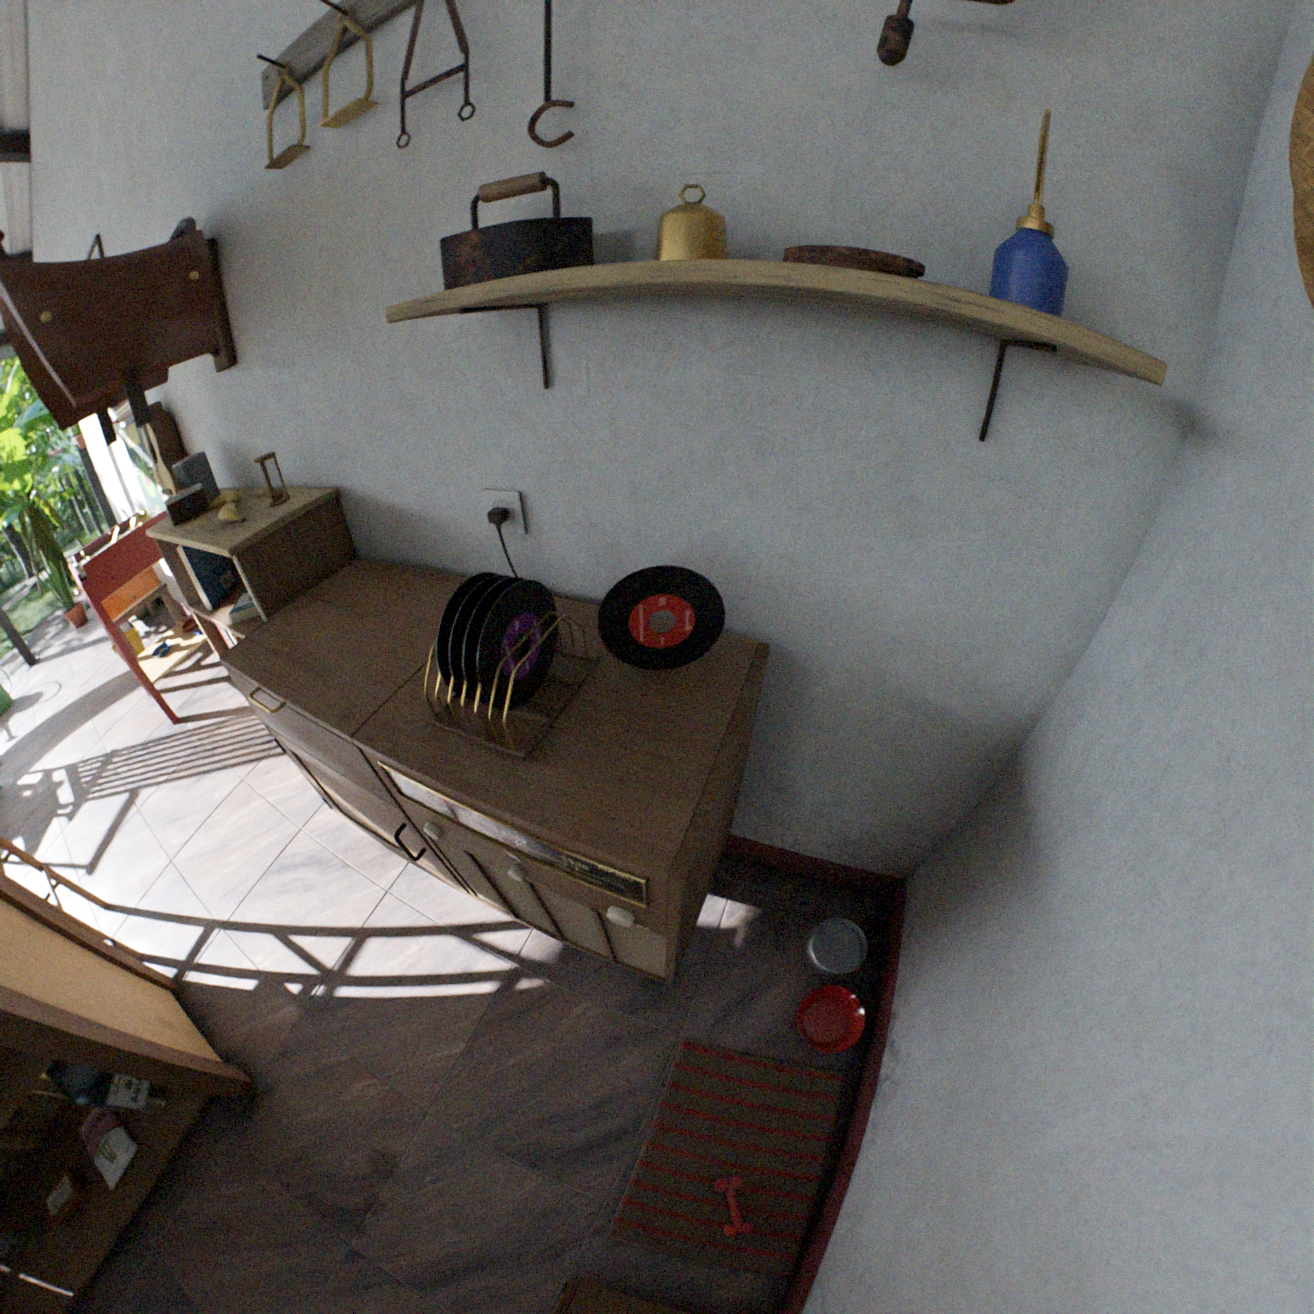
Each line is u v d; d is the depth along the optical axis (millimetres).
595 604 871
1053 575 519
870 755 854
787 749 927
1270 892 148
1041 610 555
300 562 897
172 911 943
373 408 754
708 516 678
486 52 278
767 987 988
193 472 931
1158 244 209
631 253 467
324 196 468
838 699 800
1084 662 553
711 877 942
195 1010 733
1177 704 333
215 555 1104
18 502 2132
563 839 490
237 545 726
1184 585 340
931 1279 204
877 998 932
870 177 318
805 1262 434
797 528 638
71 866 913
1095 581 492
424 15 225
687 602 624
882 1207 397
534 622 608
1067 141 188
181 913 948
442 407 708
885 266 286
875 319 429
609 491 710
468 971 1002
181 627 1796
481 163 411
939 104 224
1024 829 611
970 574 574
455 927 1092
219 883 1066
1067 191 229
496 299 383
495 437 714
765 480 611
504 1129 705
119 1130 321
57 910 544
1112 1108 190
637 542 752
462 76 308
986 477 488
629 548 765
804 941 1068
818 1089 762
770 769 985
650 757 574
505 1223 522
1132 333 293
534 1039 884
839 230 375
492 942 1069
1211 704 278
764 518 647
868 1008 921
